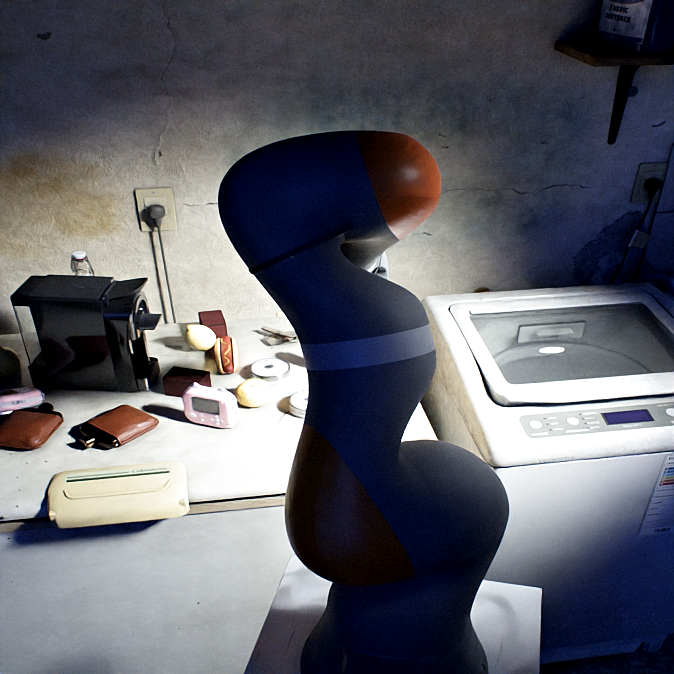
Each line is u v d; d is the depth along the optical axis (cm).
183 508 136.8
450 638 97.4
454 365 166.5
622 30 161.3
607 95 183.7
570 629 191.3
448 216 196.8
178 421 155.0
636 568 179.7
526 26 171.0
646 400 160.1
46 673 165.0
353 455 82.7
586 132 188.6
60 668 164.7
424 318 86.2
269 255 81.8
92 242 186.1
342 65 170.0
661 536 173.6
